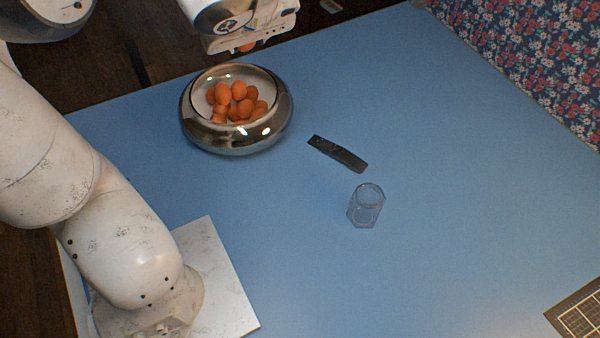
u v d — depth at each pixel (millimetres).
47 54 2395
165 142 1036
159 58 2395
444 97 1143
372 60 1226
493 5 1137
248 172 988
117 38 2489
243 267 852
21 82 323
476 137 1063
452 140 1056
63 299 1596
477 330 789
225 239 888
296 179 979
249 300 814
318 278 842
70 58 2380
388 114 1103
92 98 2204
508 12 1104
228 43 801
